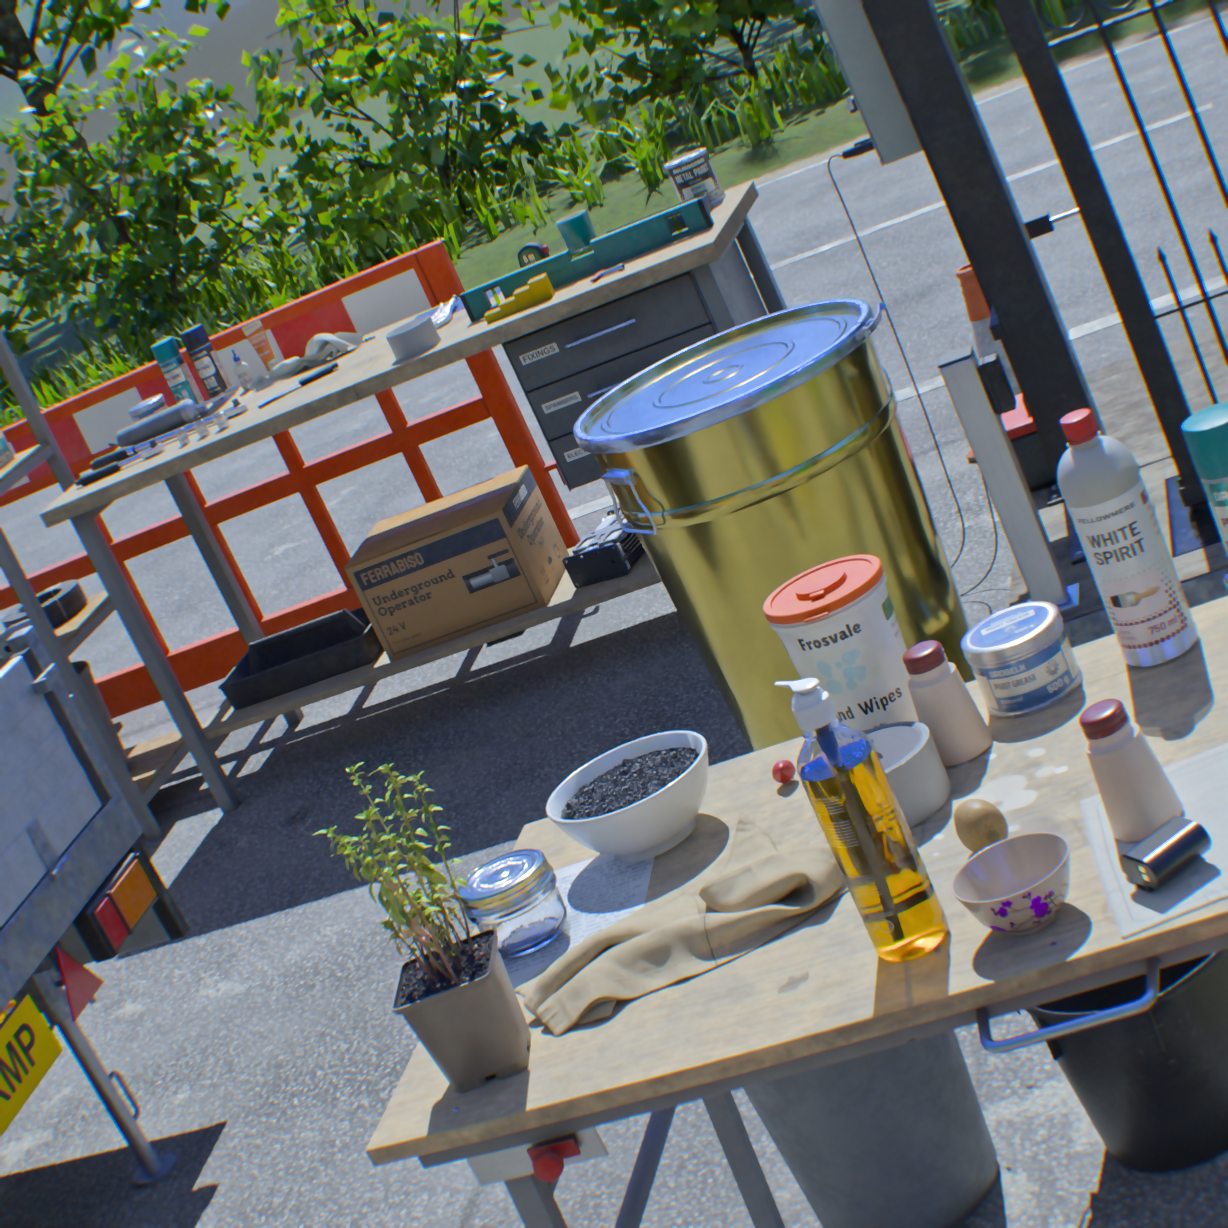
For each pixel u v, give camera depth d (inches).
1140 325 161.65
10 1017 135.51
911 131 175.20
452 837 190.51
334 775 219.10
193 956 190.02
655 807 84.47
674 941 76.92
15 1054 134.67
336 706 240.22
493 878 83.48
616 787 88.15
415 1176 138.66
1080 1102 108.55
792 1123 108.49
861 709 84.40
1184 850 66.91
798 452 153.63
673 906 81.17
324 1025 165.76
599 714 203.19
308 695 218.29
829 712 68.70
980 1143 111.10
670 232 197.77
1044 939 68.03
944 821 78.61
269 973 179.54
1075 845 72.71
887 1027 68.31
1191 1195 103.72
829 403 154.02
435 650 213.97
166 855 218.22
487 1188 133.65
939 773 79.82
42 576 253.95
